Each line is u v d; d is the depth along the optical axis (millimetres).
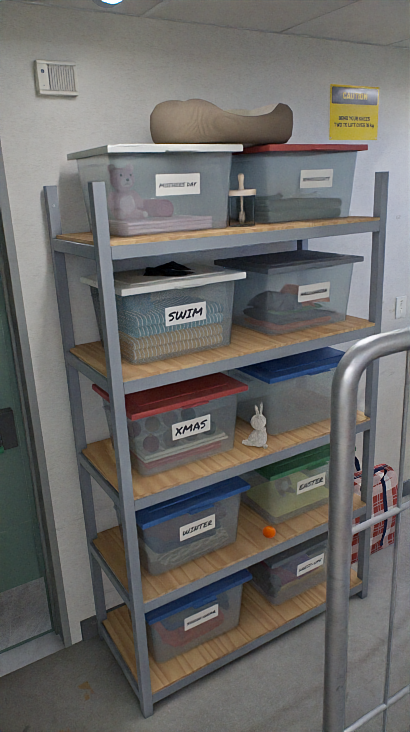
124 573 2029
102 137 1938
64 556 2246
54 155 1869
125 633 2280
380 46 2480
